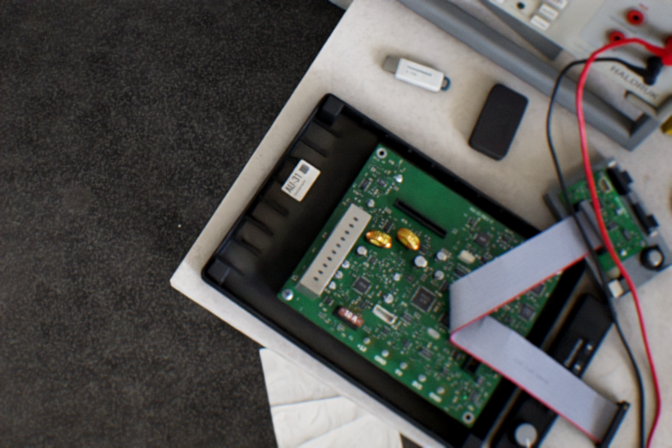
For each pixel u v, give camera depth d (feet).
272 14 5.175
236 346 4.601
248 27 5.154
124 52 5.130
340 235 2.167
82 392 4.551
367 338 2.198
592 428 2.155
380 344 2.211
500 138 2.397
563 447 2.171
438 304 2.236
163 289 4.706
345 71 2.511
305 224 2.371
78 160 4.940
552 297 2.285
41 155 4.956
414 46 2.528
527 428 2.125
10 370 4.595
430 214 2.309
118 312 4.675
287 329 2.287
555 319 2.207
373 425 4.447
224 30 5.153
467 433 2.114
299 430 4.450
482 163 2.415
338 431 4.443
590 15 2.048
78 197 4.876
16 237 4.816
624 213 2.296
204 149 4.938
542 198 2.379
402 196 2.327
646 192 2.372
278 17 5.168
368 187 2.338
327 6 5.180
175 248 4.772
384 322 2.227
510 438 2.143
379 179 2.338
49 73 5.105
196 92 5.042
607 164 2.355
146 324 4.652
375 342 2.213
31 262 4.772
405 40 2.535
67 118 5.018
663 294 2.282
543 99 2.466
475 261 2.267
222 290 2.262
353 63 2.518
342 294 2.251
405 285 2.255
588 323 2.232
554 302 2.279
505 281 2.184
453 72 2.500
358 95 2.488
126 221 4.826
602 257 2.262
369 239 2.253
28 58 5.138
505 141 2.393
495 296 2.171
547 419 2.161
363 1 2.576
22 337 4.648
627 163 2.400
